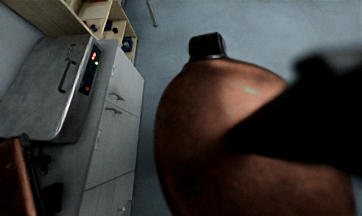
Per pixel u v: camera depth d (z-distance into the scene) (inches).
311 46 63.61
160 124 13.60
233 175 10.40
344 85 2.60
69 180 25.55
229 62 15.01
